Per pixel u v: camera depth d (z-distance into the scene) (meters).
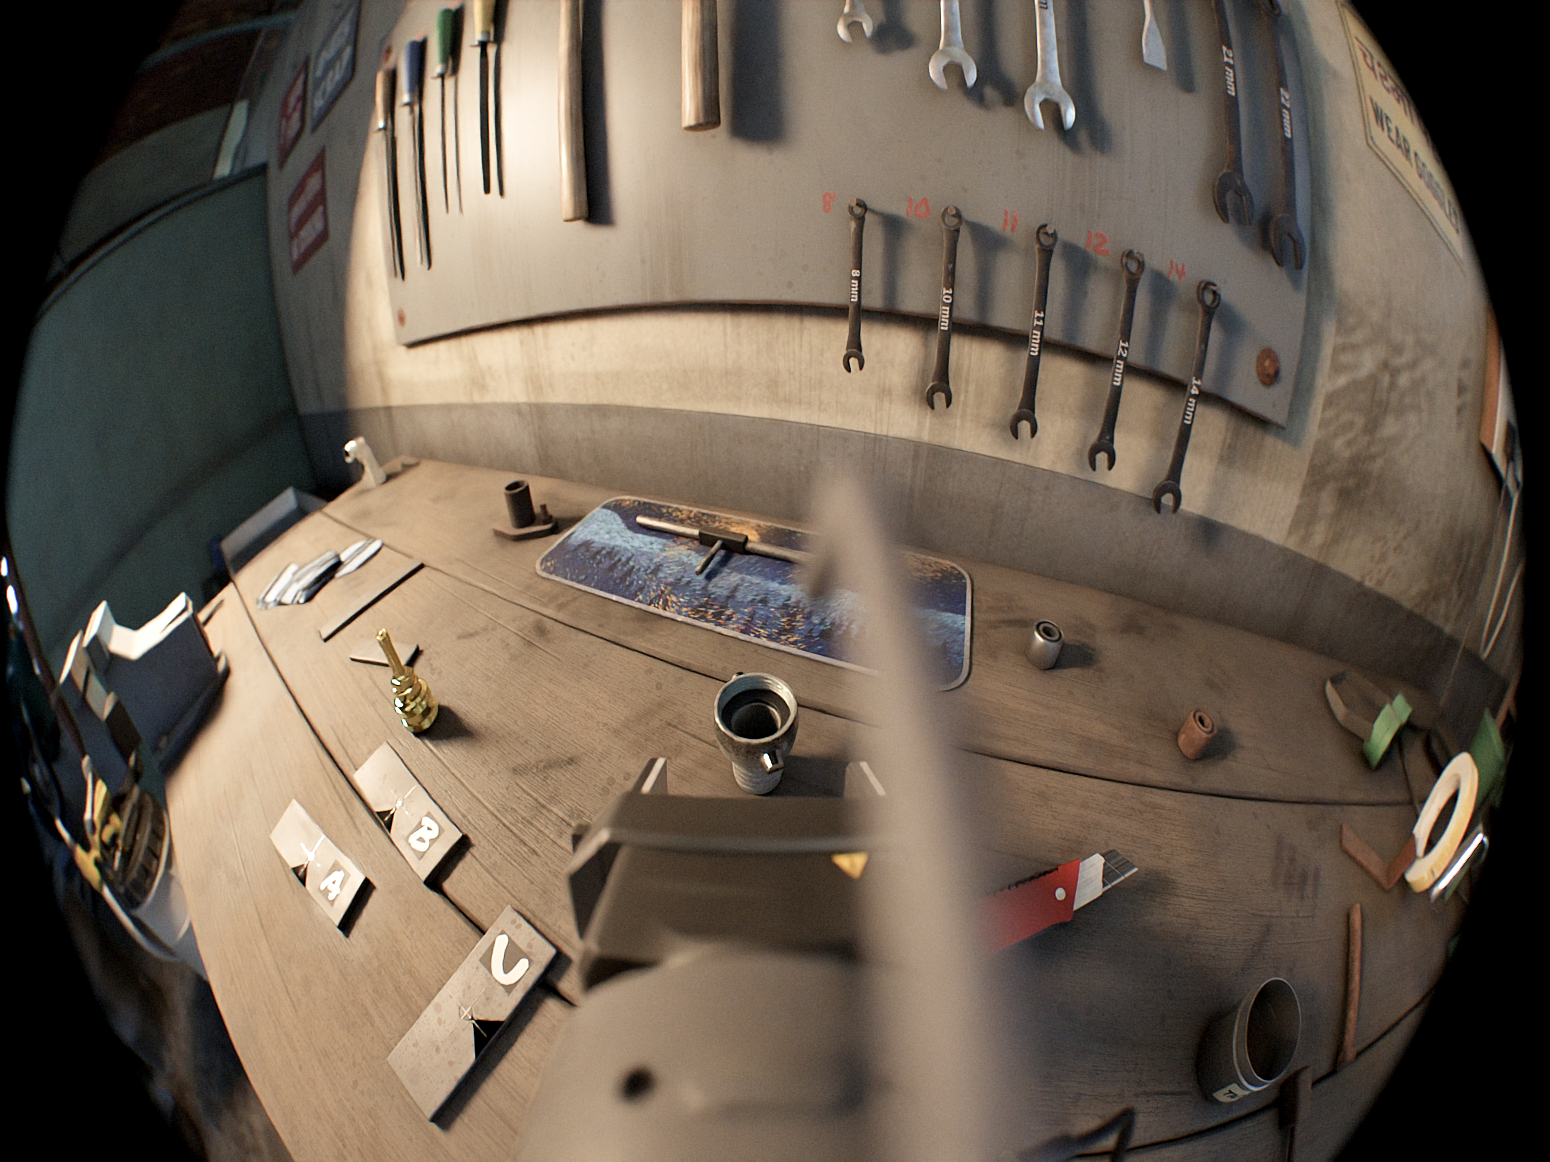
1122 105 0.210
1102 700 0.308
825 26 0.272
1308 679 0.271
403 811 0.236
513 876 0.223
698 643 0.377
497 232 0.482
